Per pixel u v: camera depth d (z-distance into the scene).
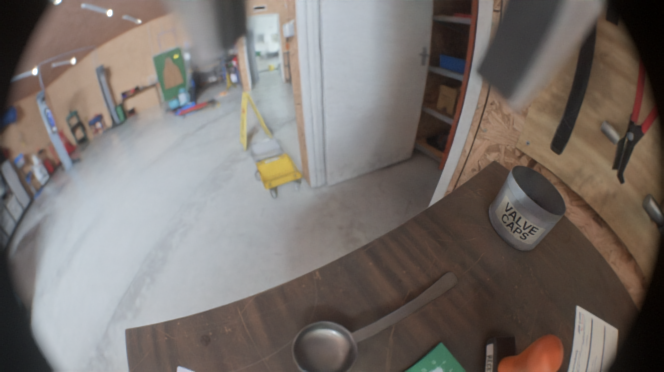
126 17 2.322
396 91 1.320
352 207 1.411
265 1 3.345
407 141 1.710
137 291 0.782
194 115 3.472
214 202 1.465
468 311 0.121
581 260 0.111
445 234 0.188
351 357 0.101
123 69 4.243
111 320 0.547
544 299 0.102
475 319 0.114
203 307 0.816
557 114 0.154
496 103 0.263
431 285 0.147
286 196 1.512
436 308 0.130
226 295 0.894
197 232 1.223
